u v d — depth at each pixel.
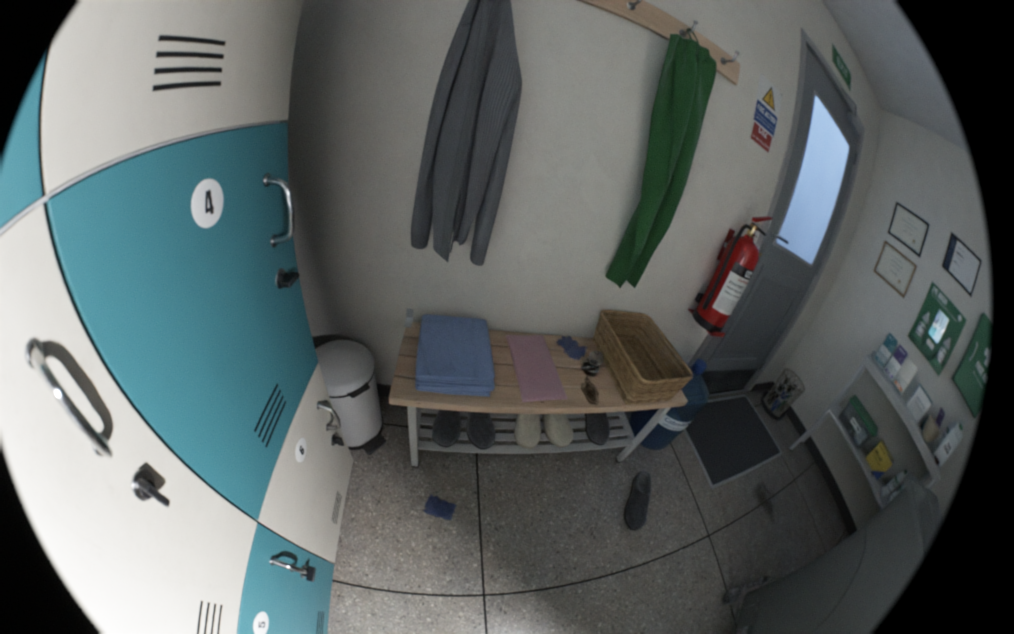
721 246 0.908
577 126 0.688
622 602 0.574
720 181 0.763
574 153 0.731
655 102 0.570
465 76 0.508
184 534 0.124
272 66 0.234
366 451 0.944
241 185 0.263
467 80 0.509
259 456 0.326
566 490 0.976
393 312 0.990
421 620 0.508
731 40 0.465
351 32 0.495
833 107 0.481
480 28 0.442
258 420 0.338
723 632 0.335
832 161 0.645
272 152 0.311
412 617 0.511
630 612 0.534
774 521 0.709
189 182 0.173
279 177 0.347
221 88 0.167
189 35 0.086
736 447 1.151
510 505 0.905
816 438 1.021
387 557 0.668
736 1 0.361
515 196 0.797
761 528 0.703
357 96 0.604
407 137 0.685
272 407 0.384
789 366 1.446
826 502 0.659
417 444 0.897
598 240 0.884
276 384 0.403
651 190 0.678
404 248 0.863
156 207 0.136
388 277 0.914
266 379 0.371
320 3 0.421
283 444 0.413
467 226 0.717
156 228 0.141
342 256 0.860
